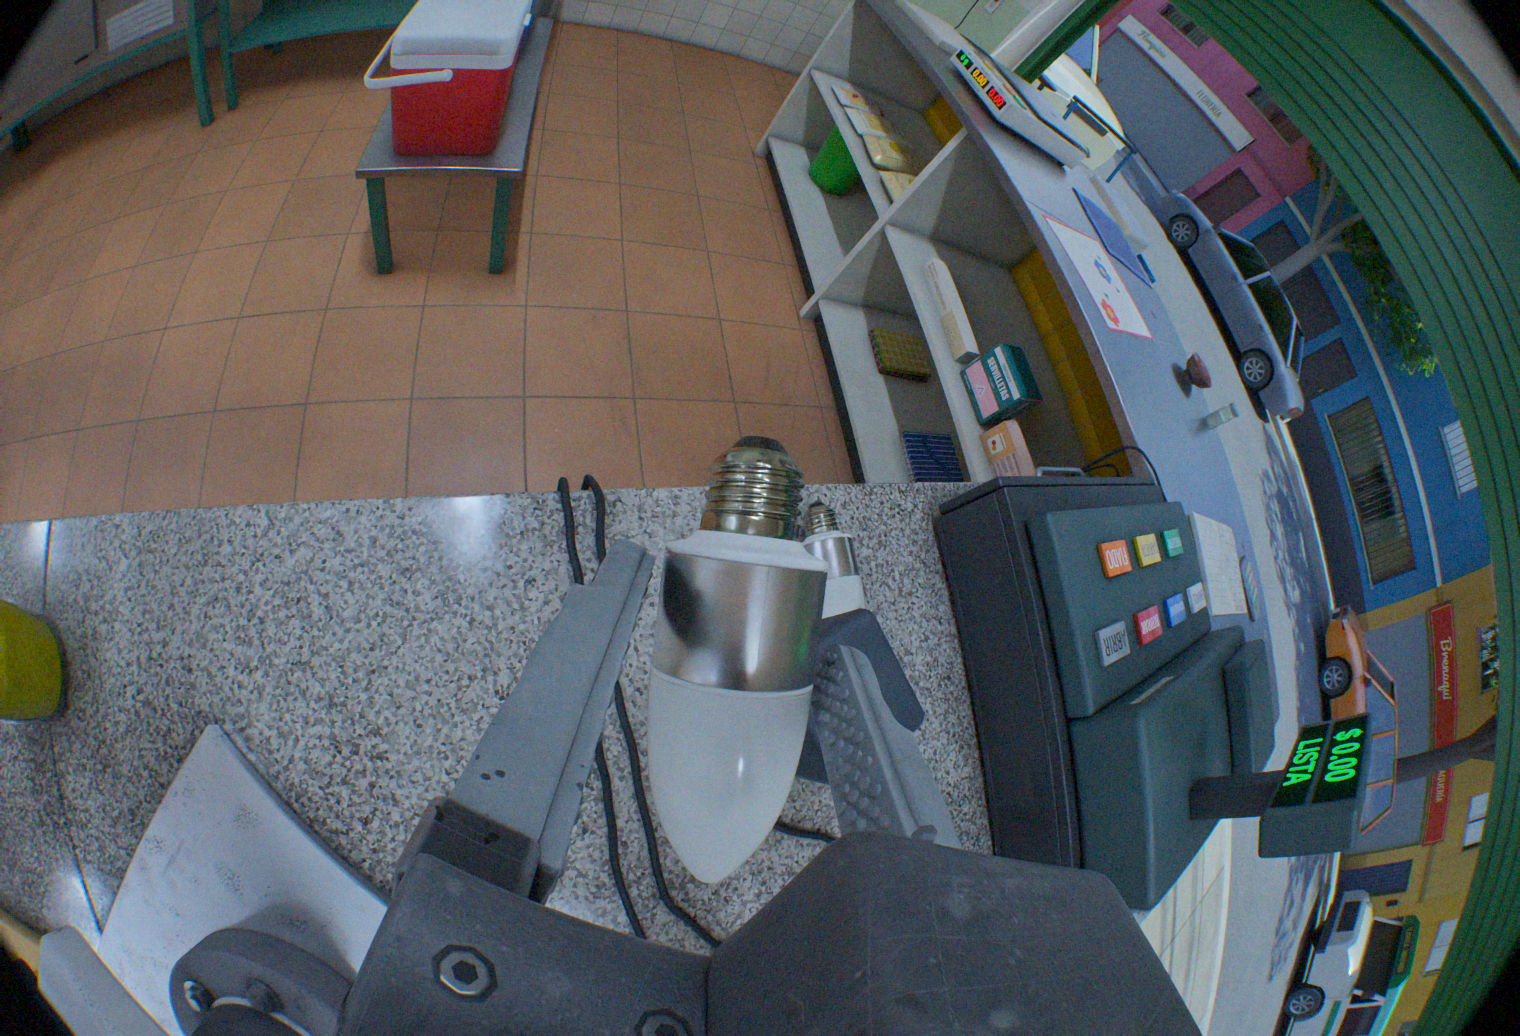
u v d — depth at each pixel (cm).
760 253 184.6
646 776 33.0
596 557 36.3
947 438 171.2
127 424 73.6
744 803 12.2
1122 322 96.9
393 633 28.7
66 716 12.5
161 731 18.0
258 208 104.7
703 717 12.1
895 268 161.0
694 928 29.9
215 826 17.4
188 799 16.9
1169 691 34.8
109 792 13.3
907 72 167.1
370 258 120.6
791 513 13.8
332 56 128.3
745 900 32.5
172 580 21.4
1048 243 91.6
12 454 41.8
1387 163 52.4
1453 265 42.6
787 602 12.6
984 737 44.3
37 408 50.5
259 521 26.0
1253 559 102.7
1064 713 38.2
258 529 25.9
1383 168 54.8
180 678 20.1
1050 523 39.8
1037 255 154.7
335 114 124.3
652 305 157.1
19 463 44.2
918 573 48.1
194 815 16.7
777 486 13.6
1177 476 86.1
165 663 19.7
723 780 12.0
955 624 48.3
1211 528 86.5
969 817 42.5
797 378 172.2
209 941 12.3
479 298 133.1
